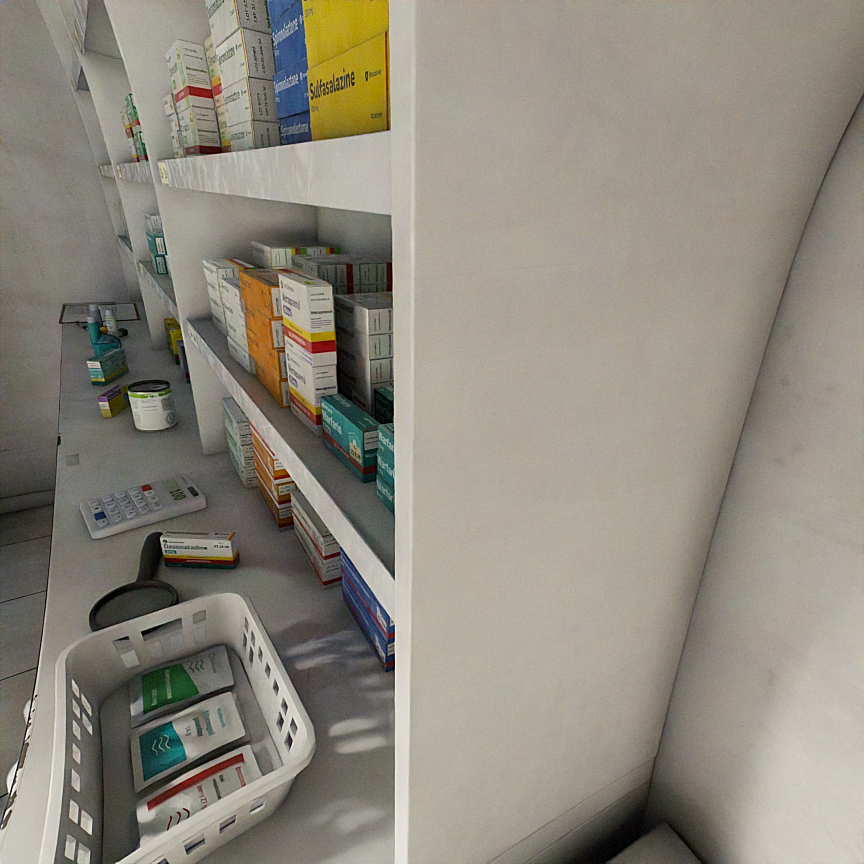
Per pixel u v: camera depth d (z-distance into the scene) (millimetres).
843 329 312
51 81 2191
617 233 255
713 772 449
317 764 479
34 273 2338
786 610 369
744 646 401
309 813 444
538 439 280
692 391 326
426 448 248
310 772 473
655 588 391
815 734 374
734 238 294
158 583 668
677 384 317
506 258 231
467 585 296
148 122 801
